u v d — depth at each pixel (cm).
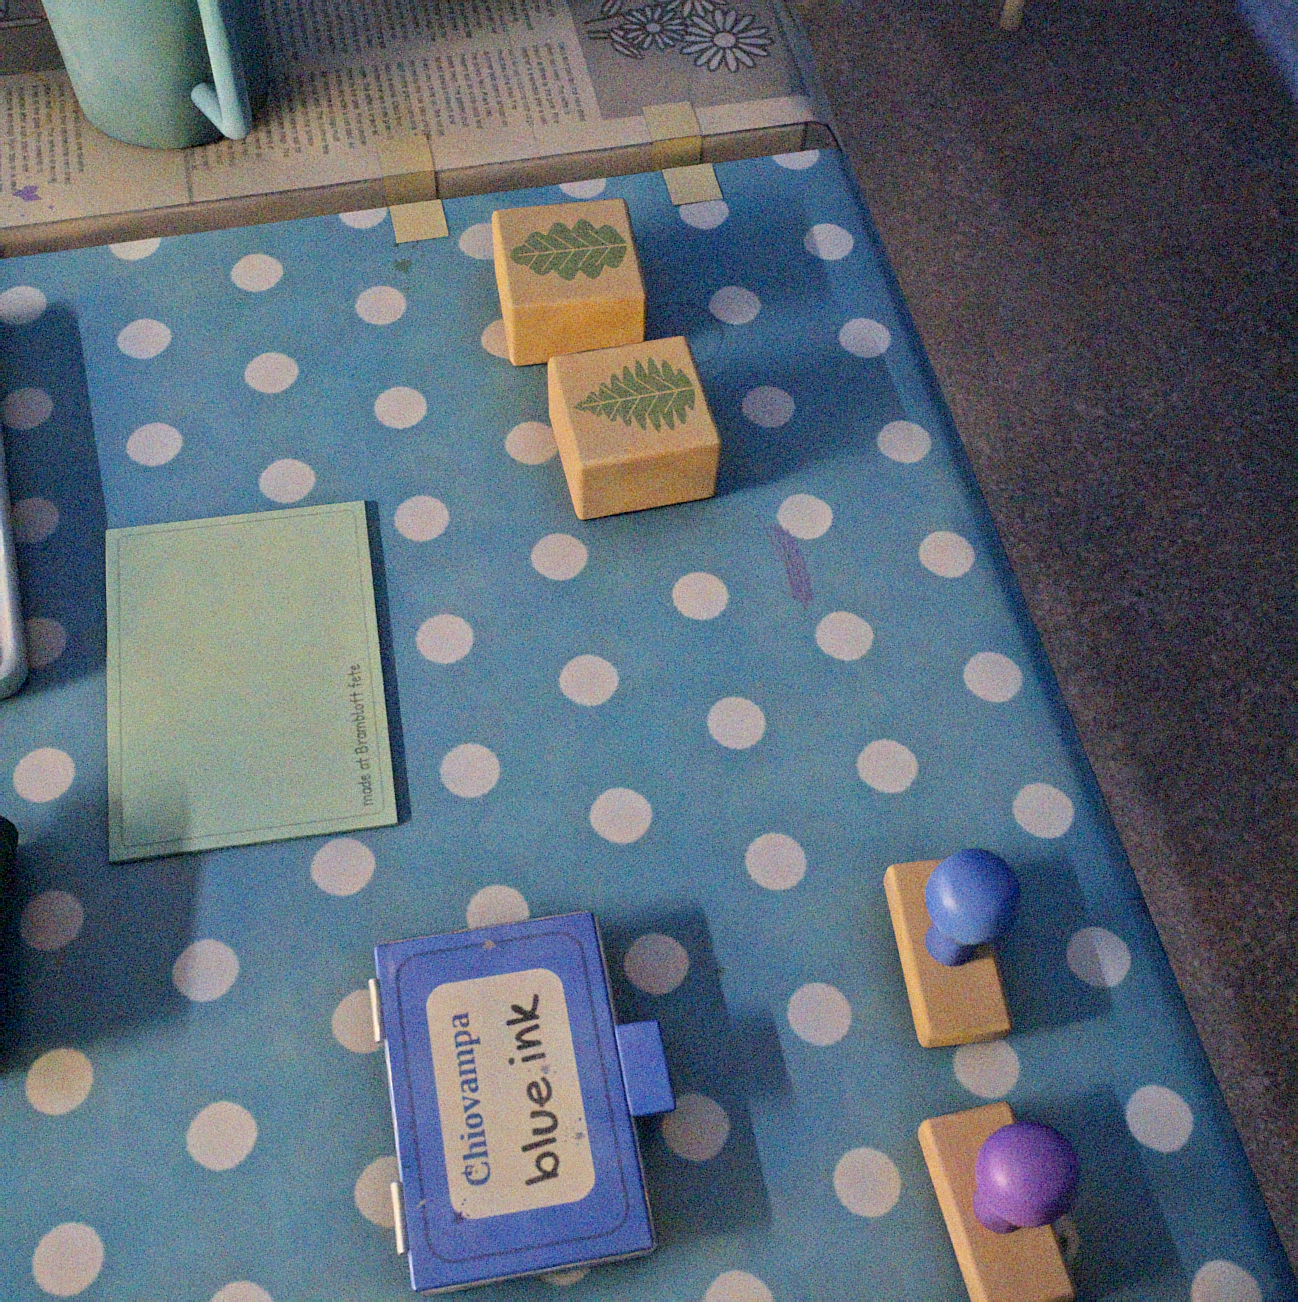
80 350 74.4
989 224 178.6
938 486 71.9
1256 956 137.5
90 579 68.3
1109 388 167.6
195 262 77.2
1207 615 154.3
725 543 70.1
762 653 67.4
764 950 61.0
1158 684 150.4
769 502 71.2
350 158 80.8
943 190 181.0
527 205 79.6
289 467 71.4
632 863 62.6
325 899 61.6
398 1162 55.1
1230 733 148.0
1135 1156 57.6
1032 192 181.2
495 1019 57.5
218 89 73.3
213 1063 58.4
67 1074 58.0
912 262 175.5
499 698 66.0
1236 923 138.9
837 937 61.4
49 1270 54.8
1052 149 184.6
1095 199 180.9
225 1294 54.6
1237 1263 55.9
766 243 78.8
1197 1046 60.1
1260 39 194.8
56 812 63.0
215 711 65.1
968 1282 54.3
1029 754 65.4
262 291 76.4
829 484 71.7
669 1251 55.6
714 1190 56.6
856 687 66.7
